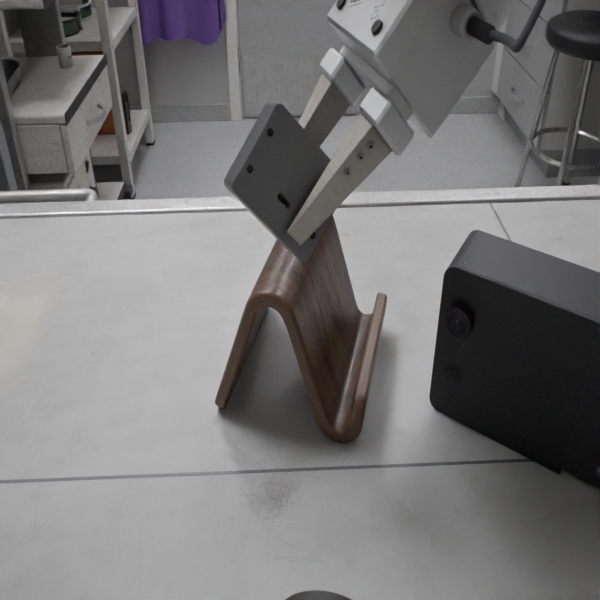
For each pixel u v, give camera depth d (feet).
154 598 1.021
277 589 1.030
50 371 1.433
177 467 1.222
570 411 1.123
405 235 1.856
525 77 8.365
